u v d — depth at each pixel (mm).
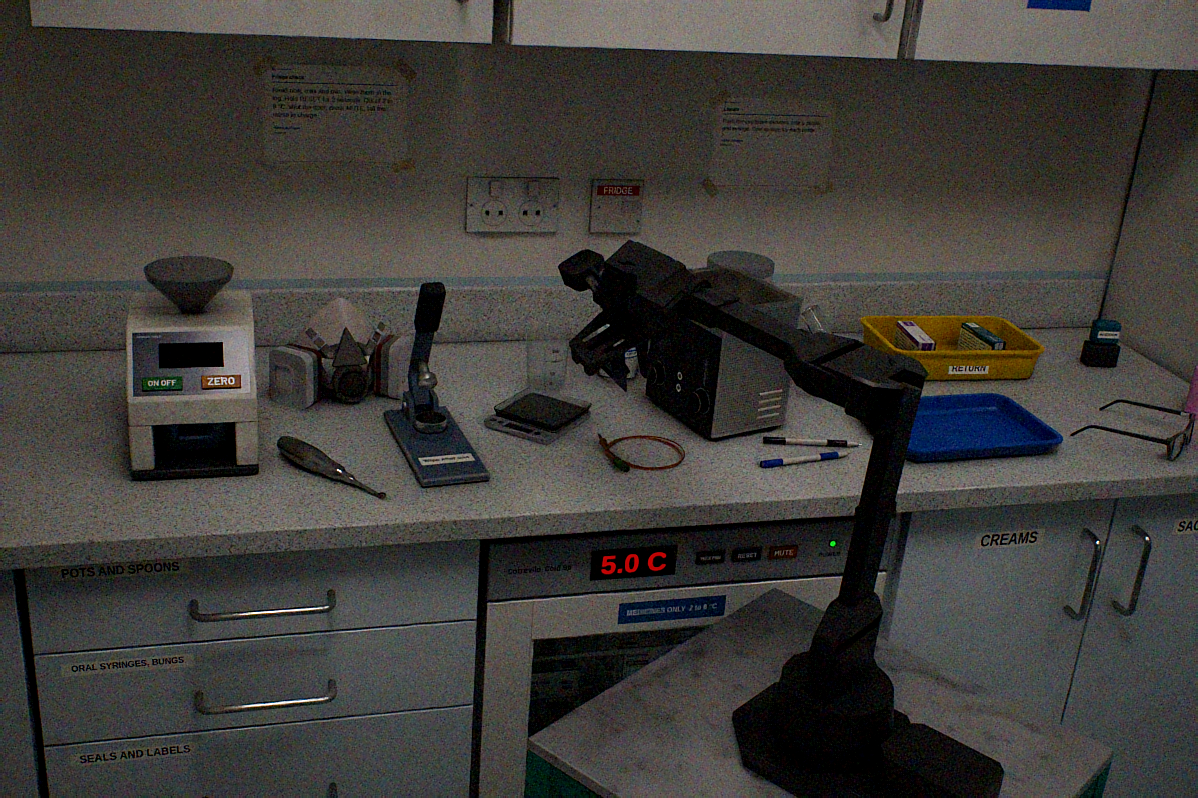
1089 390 2168
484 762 1802
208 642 1619
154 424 1608
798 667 1484
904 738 1426
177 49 1888
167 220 1978
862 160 2239
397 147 2023
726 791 1408
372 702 1714
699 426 1878
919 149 2259
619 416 1926
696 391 1854
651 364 1656
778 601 1769
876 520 1353
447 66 1997
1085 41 1958
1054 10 1925
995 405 2050
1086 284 2426
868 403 1292
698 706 1541
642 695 1553
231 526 1549
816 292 2285
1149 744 2136
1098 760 1506
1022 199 2352
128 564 1549
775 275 2282
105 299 1973
